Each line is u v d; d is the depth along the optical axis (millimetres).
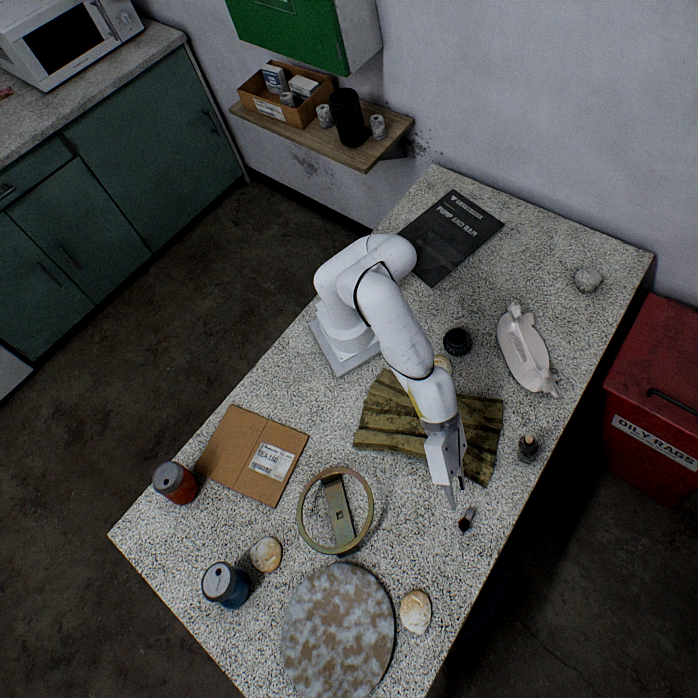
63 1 2047
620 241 1552
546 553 1724
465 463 1227
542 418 1272
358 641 1049
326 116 1774
